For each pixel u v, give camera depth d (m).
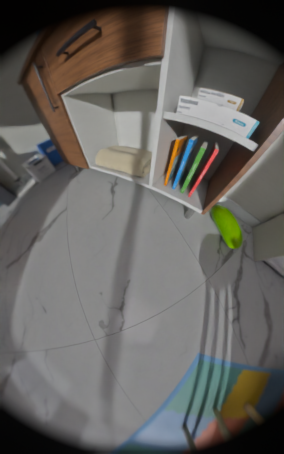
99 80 0.115
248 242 0.442
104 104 0.295
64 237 0.425
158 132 0.202
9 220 0.462
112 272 0.366
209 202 0.315
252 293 0.306
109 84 0.153
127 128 0.442
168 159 0.398
